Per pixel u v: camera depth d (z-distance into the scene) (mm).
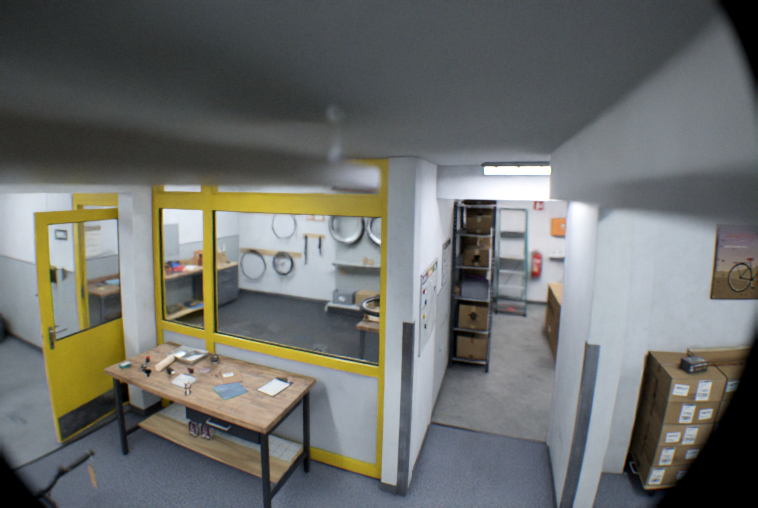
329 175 839
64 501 2181
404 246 2502
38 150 289
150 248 3528
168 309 6088
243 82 791
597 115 1027
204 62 659
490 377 4407
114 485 2478
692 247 2550
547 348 5201
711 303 2495
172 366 2928
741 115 365
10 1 376
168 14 463
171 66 675
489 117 1129
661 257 2642
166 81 772
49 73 671
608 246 2041
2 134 260
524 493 2531
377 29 521
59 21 454
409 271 2496
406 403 2537
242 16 479
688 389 2121
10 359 4231
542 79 724
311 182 759
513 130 1353
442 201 3696
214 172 497
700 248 2526
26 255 4566
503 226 7526
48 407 3355
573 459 2129
